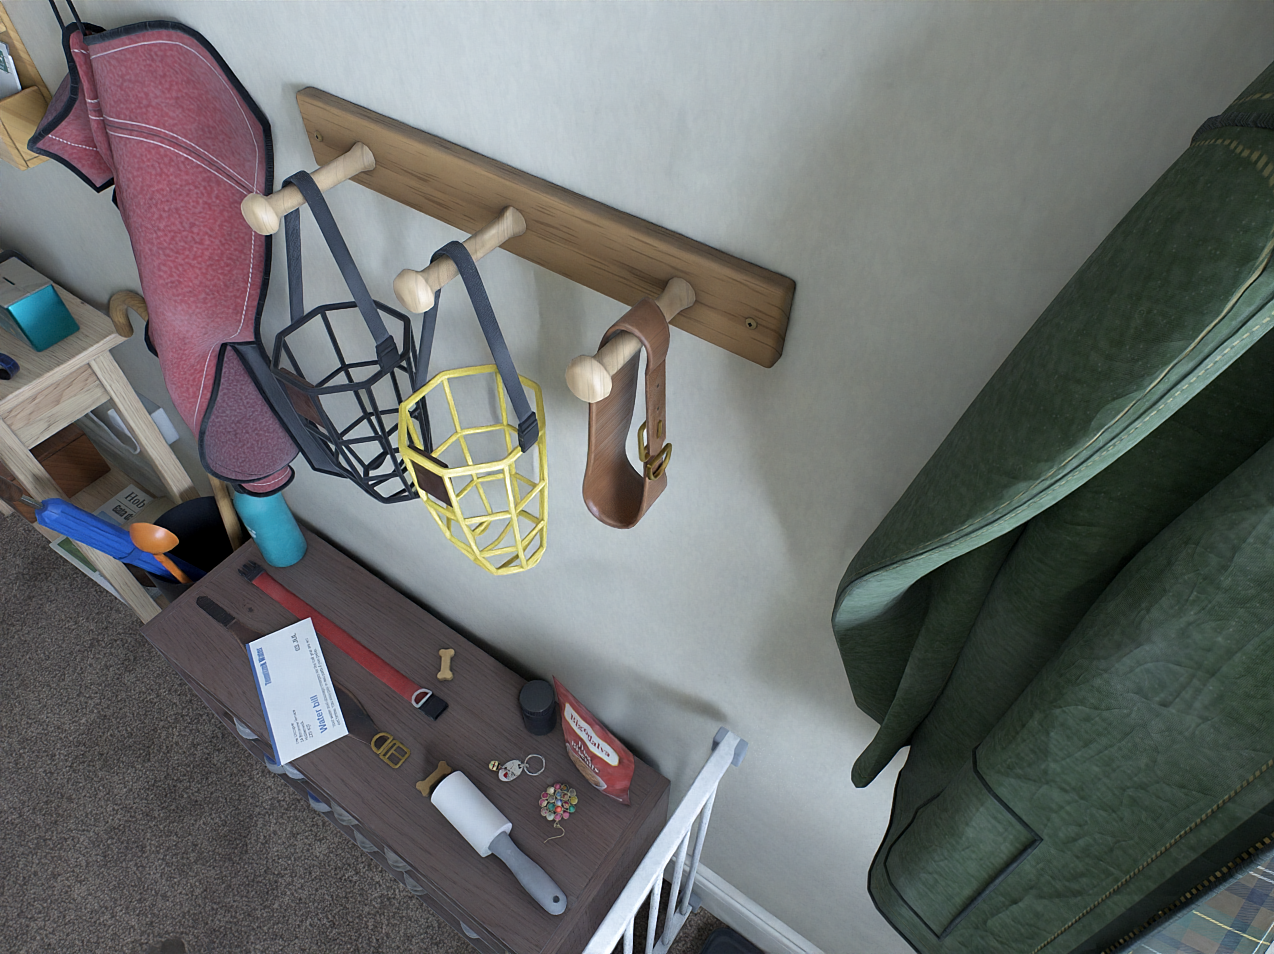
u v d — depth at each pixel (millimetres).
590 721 1004
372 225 723
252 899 1482
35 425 1255
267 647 1246
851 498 586
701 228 509
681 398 626
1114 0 317
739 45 418
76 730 1681
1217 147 242
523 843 1072
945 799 494
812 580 677
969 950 523
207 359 929
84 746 1660
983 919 496
